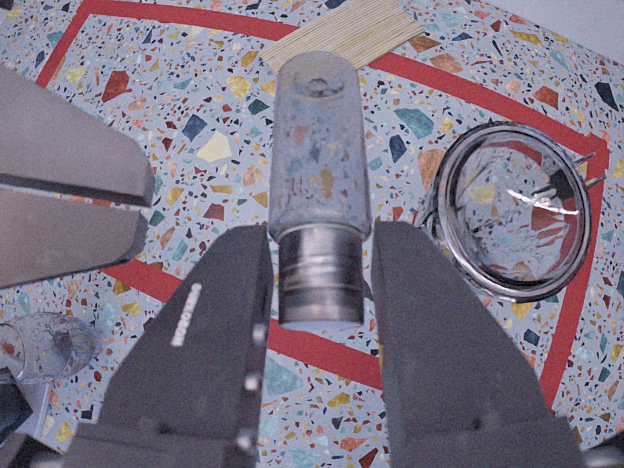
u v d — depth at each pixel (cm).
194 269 10.8
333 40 52.8
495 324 8.8
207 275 10.5
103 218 9.2
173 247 49.7
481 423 6.4
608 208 48.0
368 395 45.8
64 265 8.8
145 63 54.6
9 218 8.3
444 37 53.2
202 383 8.0
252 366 9.2
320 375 46.4
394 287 9.9
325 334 47.2
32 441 6.8
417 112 51.3
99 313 48.7
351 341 46.9
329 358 46.7
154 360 8.4
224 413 7.4
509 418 6.9
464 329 8.7
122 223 9.4
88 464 5.7
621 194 48.3
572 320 45.8
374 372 46.2
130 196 9.9
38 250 8.5
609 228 47.6
